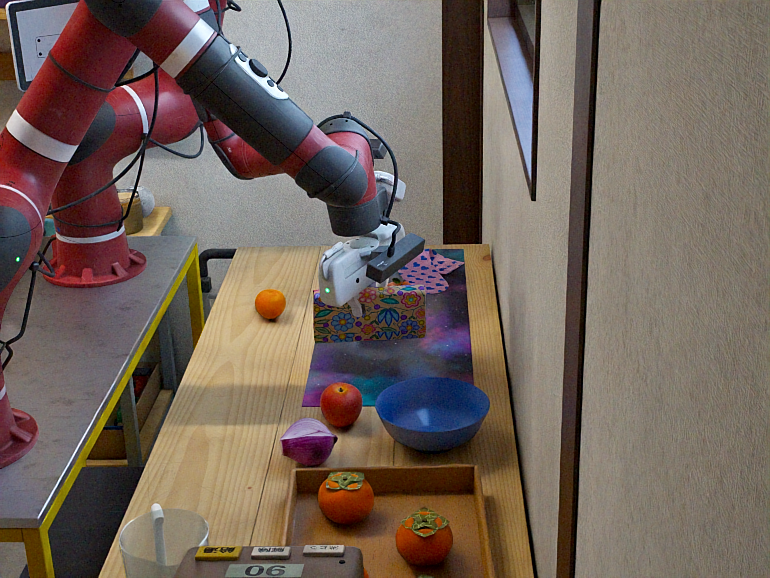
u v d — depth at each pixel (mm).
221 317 2217
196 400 1914
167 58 1614
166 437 1806
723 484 524
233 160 2138
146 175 3118
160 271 2429
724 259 517
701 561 569
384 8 2928
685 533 604
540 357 1412
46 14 2197
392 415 1788
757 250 465
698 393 571
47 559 1641
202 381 1976
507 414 1845
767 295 452
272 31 2960
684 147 597
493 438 1778
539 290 1417
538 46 1380
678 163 612
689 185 586
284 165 1690
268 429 1820
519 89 1922
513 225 1862
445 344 2080
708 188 546
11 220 1657
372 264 1842
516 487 1652
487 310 2216
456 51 2958
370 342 2095
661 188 657
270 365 2025
